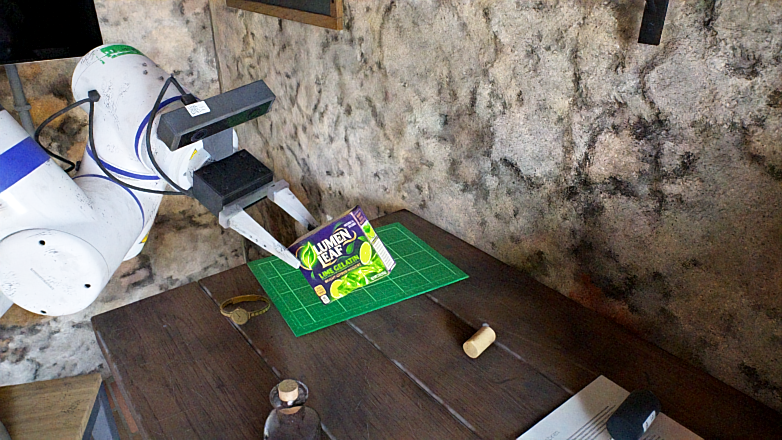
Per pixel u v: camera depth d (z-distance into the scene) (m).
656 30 0.629
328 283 0.556
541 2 0.761
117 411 1.745
